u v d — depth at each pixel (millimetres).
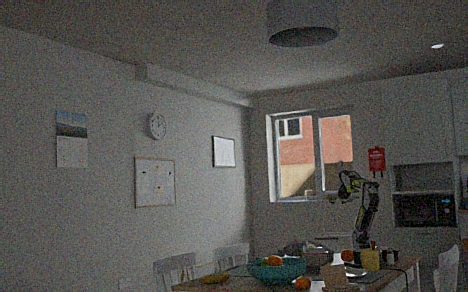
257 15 3436
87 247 3898
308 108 6041
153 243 4589
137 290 4349
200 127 5440
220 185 5696
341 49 4358
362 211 2459
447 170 5215
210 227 5440
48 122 3677
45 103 3668
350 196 2794
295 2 2582
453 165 4692
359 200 5639
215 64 4675
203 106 5529
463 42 4306
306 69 5019
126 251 4272
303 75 5273
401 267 2466
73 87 3915
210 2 3168
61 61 3833
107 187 4142
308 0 2575
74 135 3872
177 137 5056
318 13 2578
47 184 3621
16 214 3379
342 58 4658
